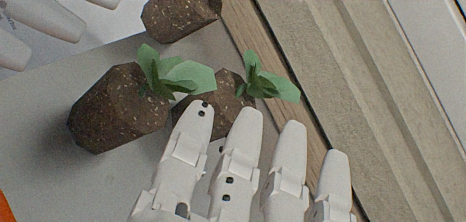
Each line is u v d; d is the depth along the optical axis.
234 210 0.176
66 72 0.339
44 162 0.303
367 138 0.433
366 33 0.471
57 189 0.302
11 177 0.285
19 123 0.301
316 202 0.218
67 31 0.214
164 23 0.396
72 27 0.215
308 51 0.442
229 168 0.200
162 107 0.320
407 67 0.513
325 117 0.447
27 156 0.296
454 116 0.537
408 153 0.454
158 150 0.370
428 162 0.460
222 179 0.192
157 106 0.317
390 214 0.437
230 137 0.215
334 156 0.233
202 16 0.386
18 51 0.204
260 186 0.435
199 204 0.378
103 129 0.305
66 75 0.338
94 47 0.364
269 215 0.191
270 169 0.218
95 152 0.327
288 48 0.450
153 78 0.298
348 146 0.443
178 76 0.301
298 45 0.445
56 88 0.329
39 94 0.318
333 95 0.439
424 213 0.432
